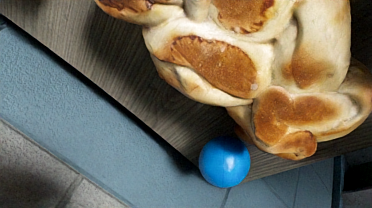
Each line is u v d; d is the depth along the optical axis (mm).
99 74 251
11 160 248
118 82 253
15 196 246
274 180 560
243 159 233
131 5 108
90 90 318
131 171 340
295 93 119
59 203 276
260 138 154
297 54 97
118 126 337
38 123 270
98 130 318
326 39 85
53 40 223
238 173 236
